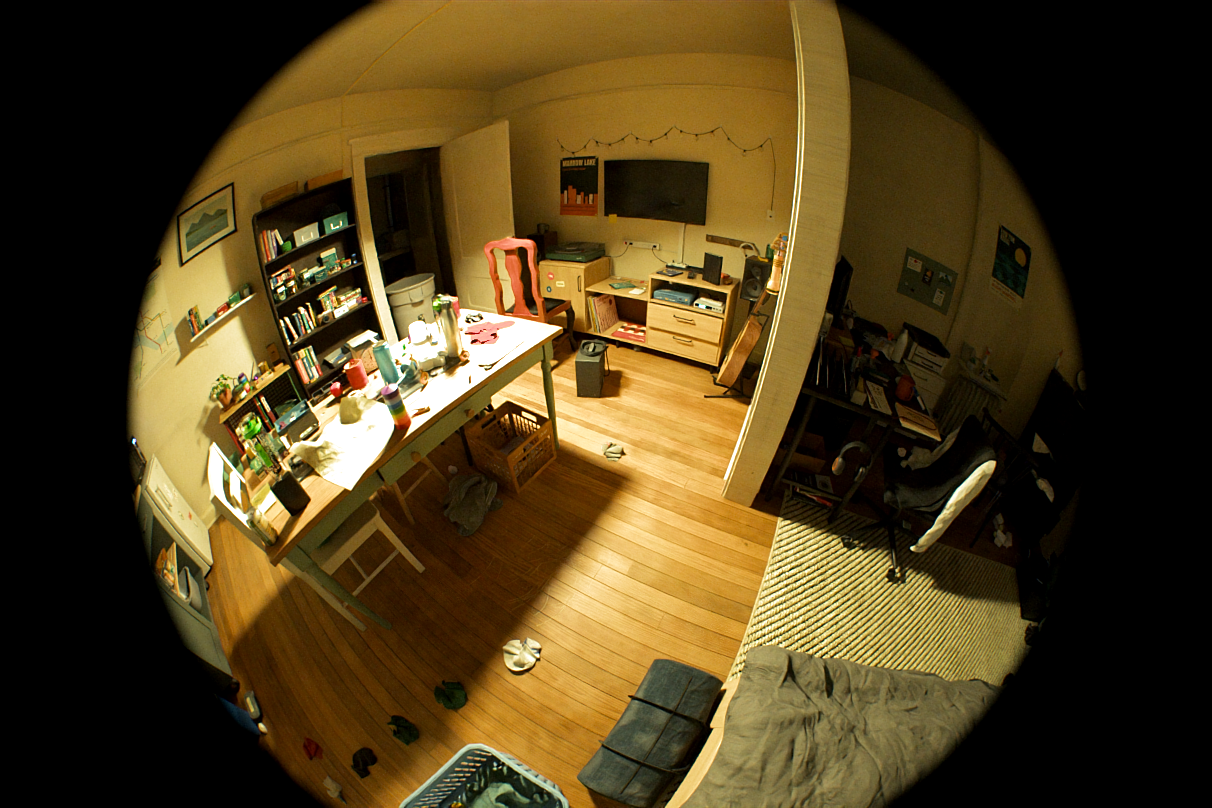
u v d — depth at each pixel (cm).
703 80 152.6
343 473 80.5
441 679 92.5
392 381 113.7
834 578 123.6
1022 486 97.0
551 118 224.0
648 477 179.4
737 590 126.5
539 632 114.1
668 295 241.1
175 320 65.2
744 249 229.4
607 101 195.4
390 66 94.4
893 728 31.8
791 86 124.6
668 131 194.5
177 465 82.8
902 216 141.6
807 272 90.2
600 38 122.6
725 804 29.1
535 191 282.6
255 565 106.8
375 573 106.7
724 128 174.6
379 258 352.4
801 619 110.5
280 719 44.6
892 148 113.2
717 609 120.5
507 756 65.8
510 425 196.6
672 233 251.1
